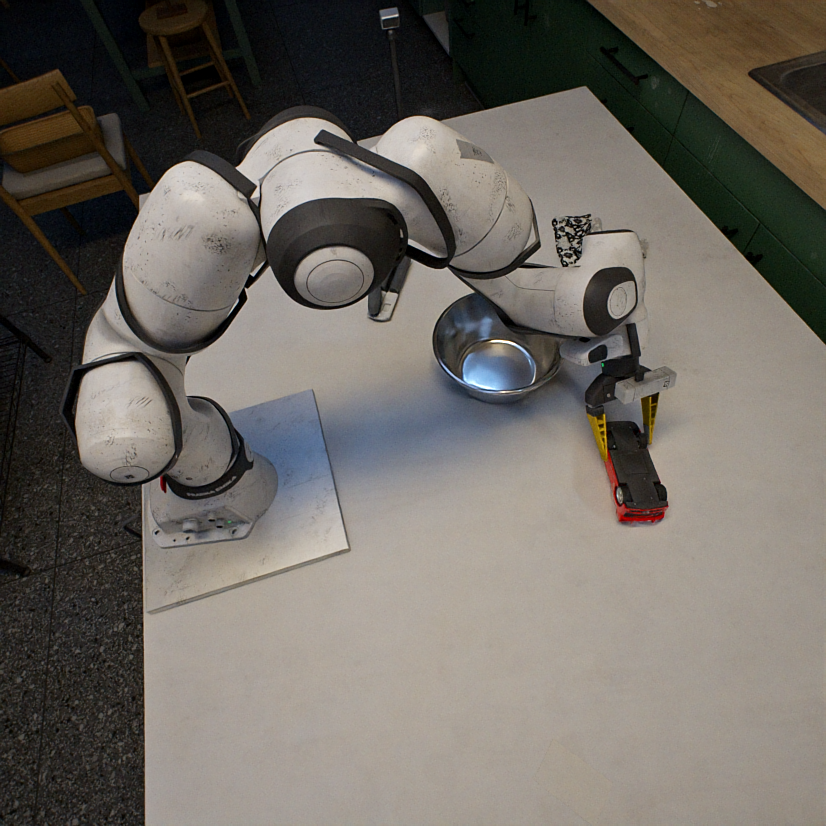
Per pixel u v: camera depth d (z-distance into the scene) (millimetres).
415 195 466
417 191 452
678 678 734
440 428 970
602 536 845
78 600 1563
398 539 867
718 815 654
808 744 685
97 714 1400
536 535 854
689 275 1121
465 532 865
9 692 1445
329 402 1017
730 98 1106
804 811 651
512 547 846
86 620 1530
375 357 1066
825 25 1230
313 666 776
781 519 838
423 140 453
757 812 653
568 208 1260
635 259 730
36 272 2348
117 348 592
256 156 482
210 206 439
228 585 831
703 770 678
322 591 832
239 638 803
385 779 698
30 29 3706
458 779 692
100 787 1315
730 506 855
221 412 770
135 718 1388
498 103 2388
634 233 727
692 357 1011
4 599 1581
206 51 2874
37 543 1667
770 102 1088
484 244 522
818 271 1064
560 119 1455
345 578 840
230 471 781
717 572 803
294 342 1102
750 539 825
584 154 1365
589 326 689
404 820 674
